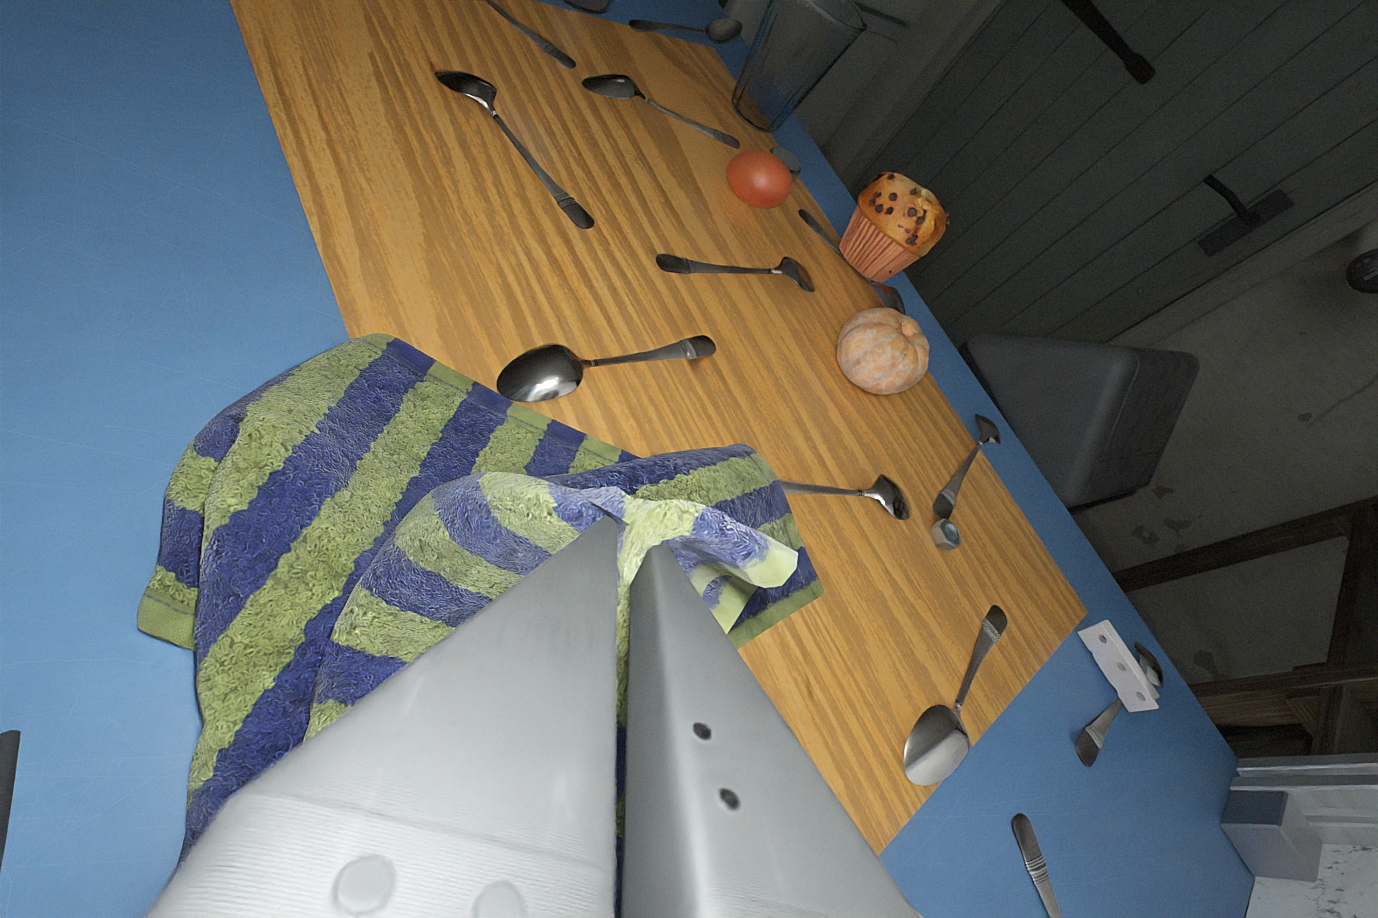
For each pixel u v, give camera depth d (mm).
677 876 67
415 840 53
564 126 431
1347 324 1118
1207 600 1387
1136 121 1287
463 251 331
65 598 188
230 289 260
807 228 531
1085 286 1432
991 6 1438
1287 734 1259
